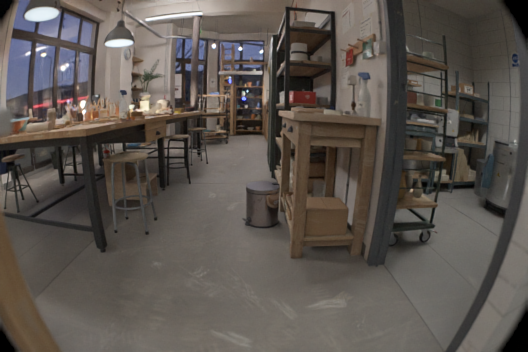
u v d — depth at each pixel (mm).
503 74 2259
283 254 1637
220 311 1111
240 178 3396
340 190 2127
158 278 1320
